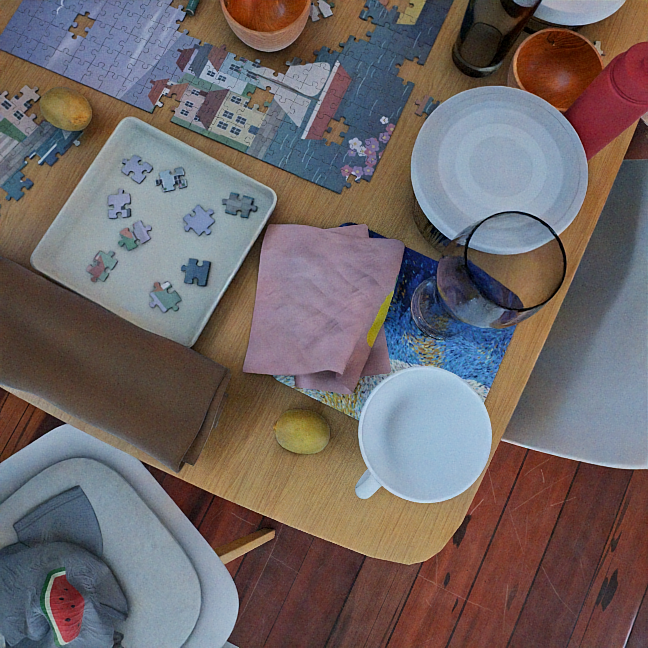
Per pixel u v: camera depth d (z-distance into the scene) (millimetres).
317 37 571
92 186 532
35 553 677
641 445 495
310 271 505
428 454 474
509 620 1164
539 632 1161
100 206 532
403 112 557
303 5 540
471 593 1173
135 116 553
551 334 753
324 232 518
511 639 1158
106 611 695
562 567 1184
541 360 737
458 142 443
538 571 1182
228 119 551
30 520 736
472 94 448
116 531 741
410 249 529
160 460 445
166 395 448
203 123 550
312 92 557
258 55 566
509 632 1160
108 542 738
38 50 562
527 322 521
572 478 1217
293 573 1176
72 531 735
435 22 574
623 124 419
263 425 501
